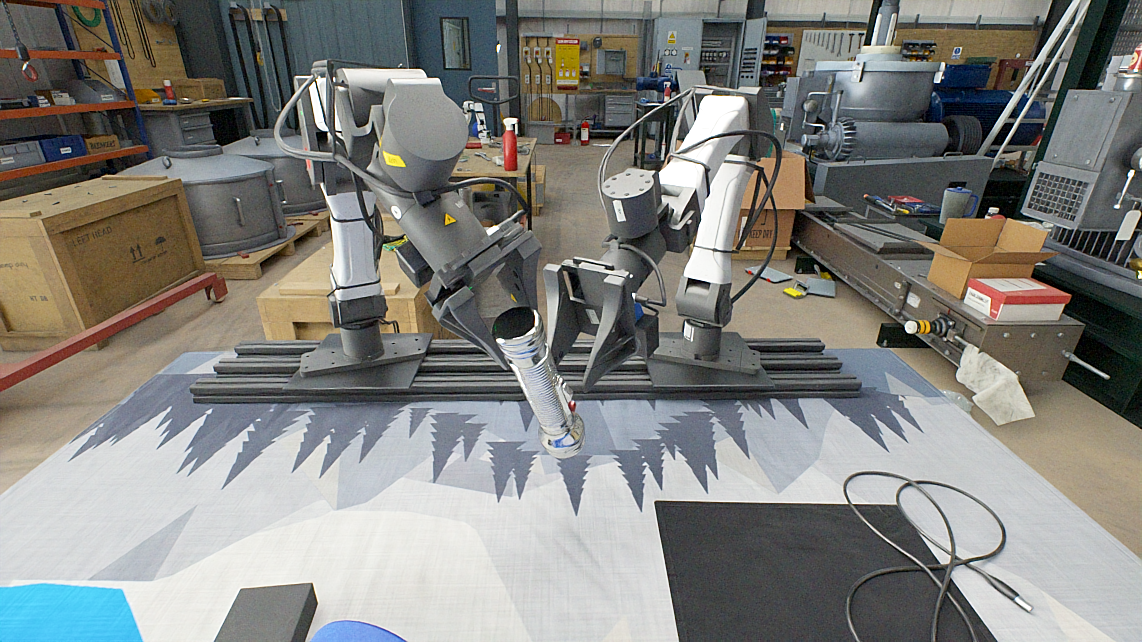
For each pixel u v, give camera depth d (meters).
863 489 0.715
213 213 3.542
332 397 0.881
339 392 0.883
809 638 0.526
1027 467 0.759
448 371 0.951
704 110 0.758
